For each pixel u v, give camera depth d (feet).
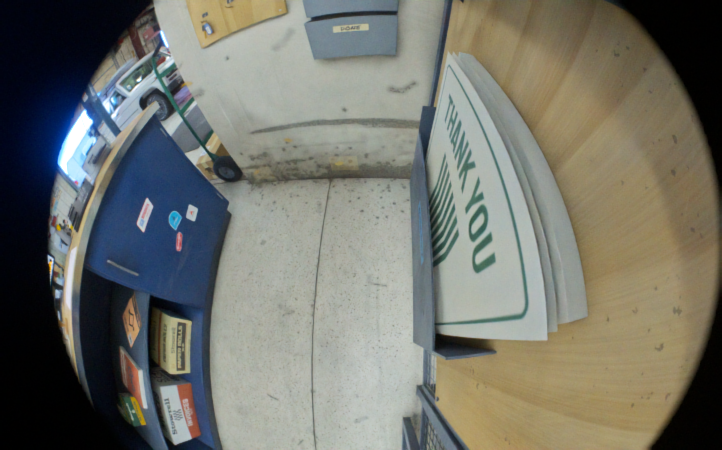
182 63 1.172
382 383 2.861
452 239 1.064
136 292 1.540
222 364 2.762
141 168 1.311
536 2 0.230
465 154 0.845
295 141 3.219
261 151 3.335
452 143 1.013
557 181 0.489
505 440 0.503
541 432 0.347
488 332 0.605
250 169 3.766
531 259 0.425
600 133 0.279
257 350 2.954
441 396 1.482
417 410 2.671
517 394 0.561
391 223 3.881
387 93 2.443
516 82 0.581
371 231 3.817
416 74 2.135
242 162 3.531
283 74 1.994
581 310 0.346
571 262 0.392
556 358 0.428
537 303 0.385
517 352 0.643
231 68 1.655
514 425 0.498
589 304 0.350
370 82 2.272
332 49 1.639
